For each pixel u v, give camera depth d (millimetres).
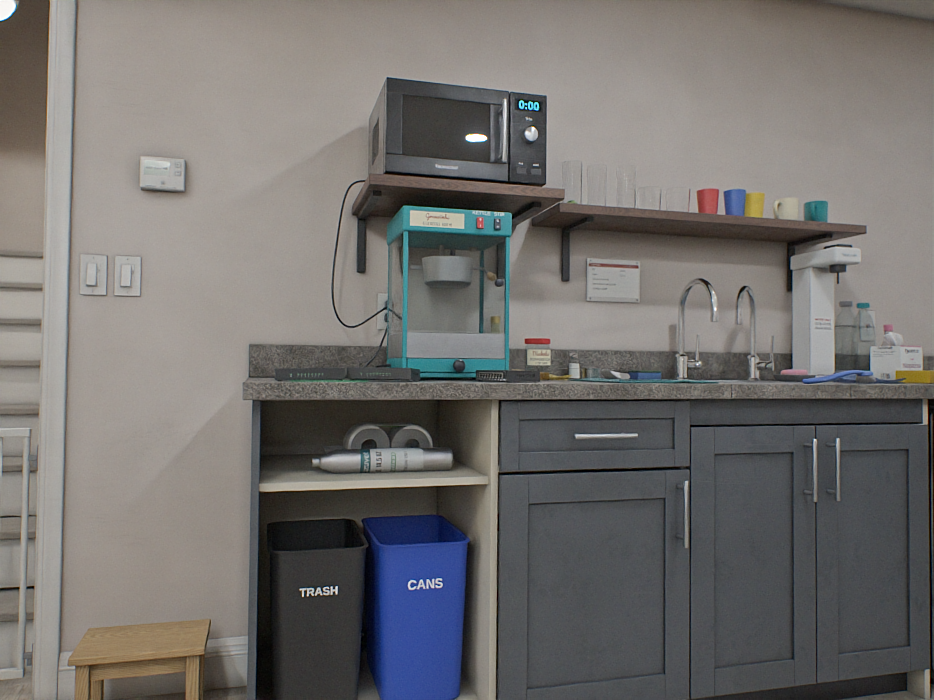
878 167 2821
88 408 2066
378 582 1811
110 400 2082
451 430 2150
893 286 2826
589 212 2230
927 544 2091
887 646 2056
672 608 1871
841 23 2791
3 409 2879
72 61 2063
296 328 2224
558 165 2466
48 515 2020
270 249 2209
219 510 2153
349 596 1758
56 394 2030
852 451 2040
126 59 2115
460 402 2057
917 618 2076
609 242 2509
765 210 2680
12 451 2906
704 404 1933
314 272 2242
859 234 2519
